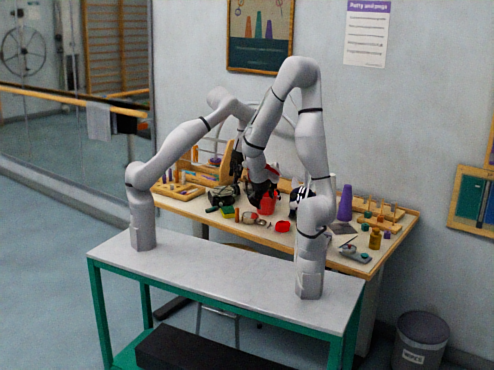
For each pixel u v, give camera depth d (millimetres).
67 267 2876
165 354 1718
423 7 1798
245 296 1386
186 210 1998
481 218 1871
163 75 2760
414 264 2141
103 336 1710
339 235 1818
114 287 2694
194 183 2332
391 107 2001
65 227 3438
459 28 1741
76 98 3329
